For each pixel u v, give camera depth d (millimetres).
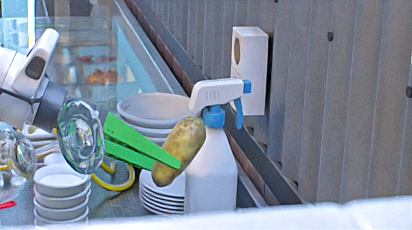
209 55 1780
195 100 1267
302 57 1246
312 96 1194
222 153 1294
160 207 1436
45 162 1427
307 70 1196
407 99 912
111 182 1562
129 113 1644
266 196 1398
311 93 1194
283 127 1347
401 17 932
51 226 228
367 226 235
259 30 1391
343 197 1086
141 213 1449
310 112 1201
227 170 1298
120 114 1584
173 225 228
